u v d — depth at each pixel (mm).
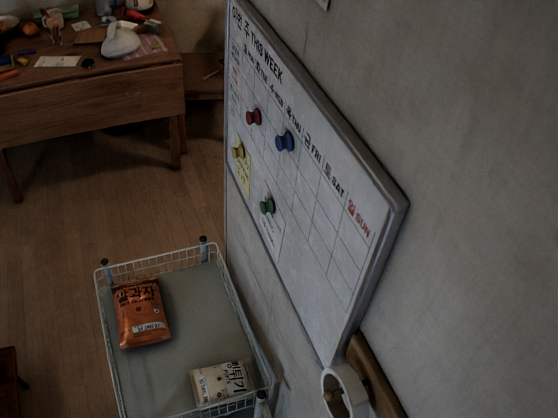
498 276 351
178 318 1211
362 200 515
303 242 720
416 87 402
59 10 2262
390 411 547
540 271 308
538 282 312
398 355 532
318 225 649
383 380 568
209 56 2716
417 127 414
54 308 1983
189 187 2573
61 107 2043
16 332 1879
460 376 422
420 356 486
